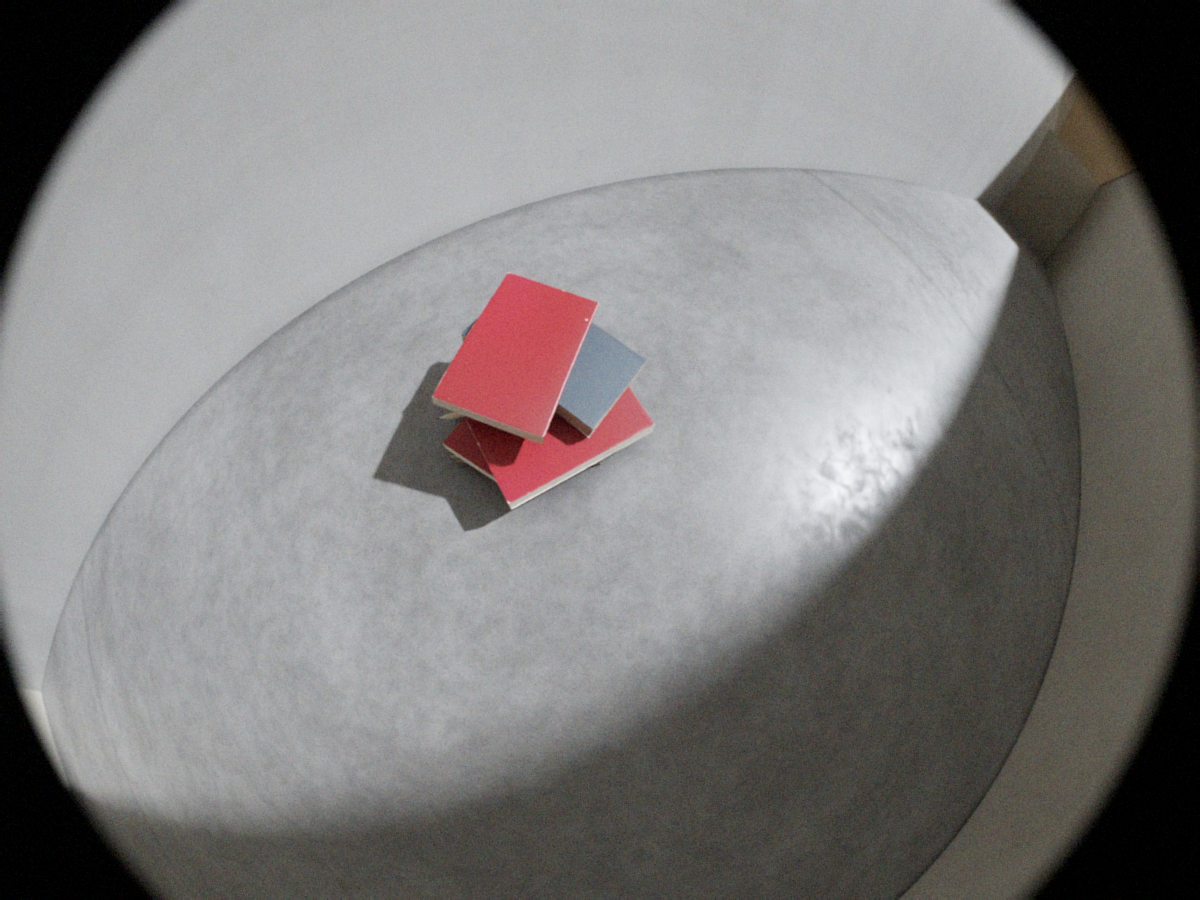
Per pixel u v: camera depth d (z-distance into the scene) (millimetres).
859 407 475
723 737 314
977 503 420
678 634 359
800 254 613
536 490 358
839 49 373
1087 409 528
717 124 605
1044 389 594
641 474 424
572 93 435
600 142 563
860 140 759
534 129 479
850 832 233
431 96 333
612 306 519
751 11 293
